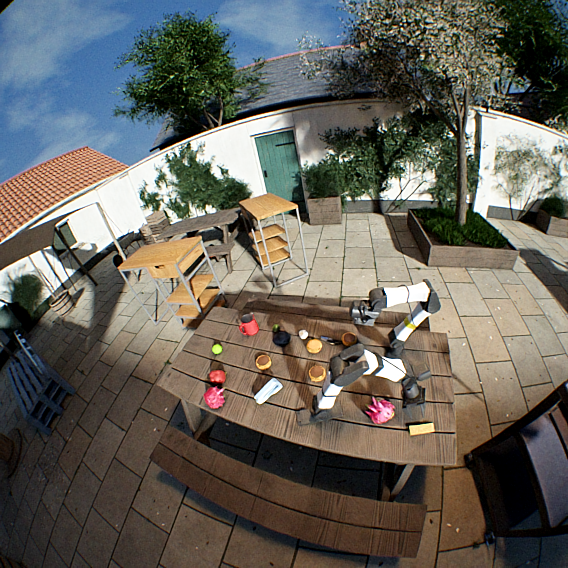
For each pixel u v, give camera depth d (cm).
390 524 62.3
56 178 455.4
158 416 171.2
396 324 157.3
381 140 338.7
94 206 559.6
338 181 399.4
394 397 89.3
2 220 276.4
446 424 72.2
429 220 299.6
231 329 142.8
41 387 152.5
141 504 103.5
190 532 90.7
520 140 236.2
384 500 75.1
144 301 334.5
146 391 194.6
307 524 70.4
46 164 457.2
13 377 173.5
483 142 273.0
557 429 34.7
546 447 45.1
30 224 342.5
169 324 275.2
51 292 406.0
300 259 342.7
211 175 462.8
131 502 103.2
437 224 284.5
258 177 456.9
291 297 275.4
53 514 65.5
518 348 148.5
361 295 255.6
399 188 400.9
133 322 293.7
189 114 443.3
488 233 245.9
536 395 108.6
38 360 153.6
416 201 406.3
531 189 286.7
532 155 242.4
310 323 135.3
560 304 161.2
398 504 69.2
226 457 102.9
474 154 303.1
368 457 71.6
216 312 159.2
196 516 101.4
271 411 95.5
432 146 326.0
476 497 76.6
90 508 88.2
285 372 111.4
